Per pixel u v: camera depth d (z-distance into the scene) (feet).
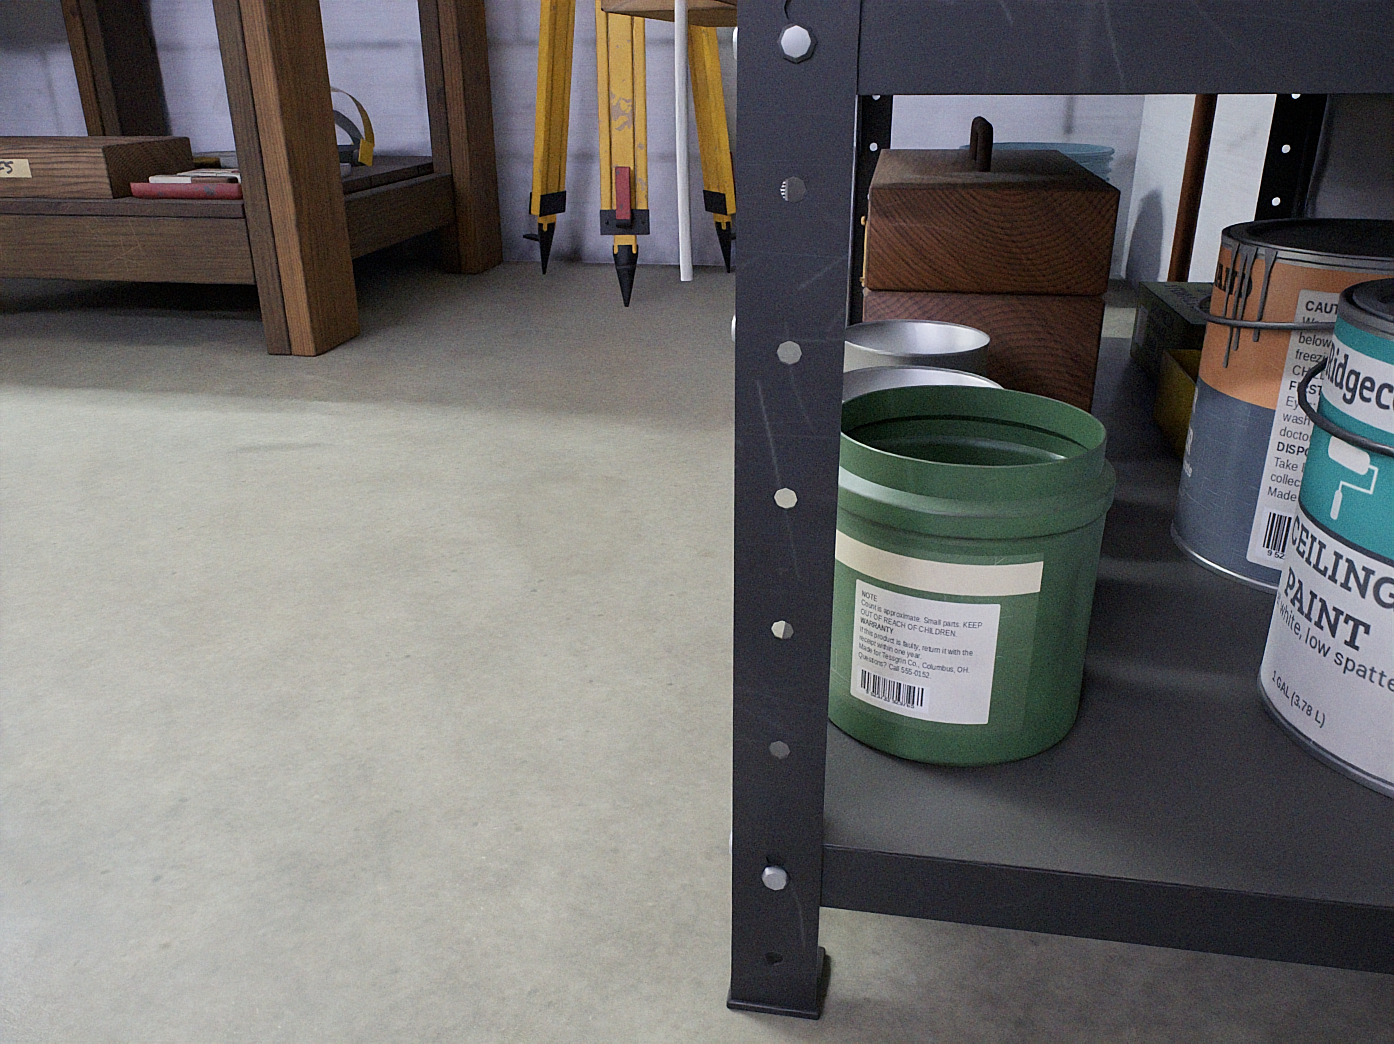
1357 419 1.482
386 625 2.642
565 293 6.365
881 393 1.751
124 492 3.474
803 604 1.311
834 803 1.524
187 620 2.674
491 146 7.006
